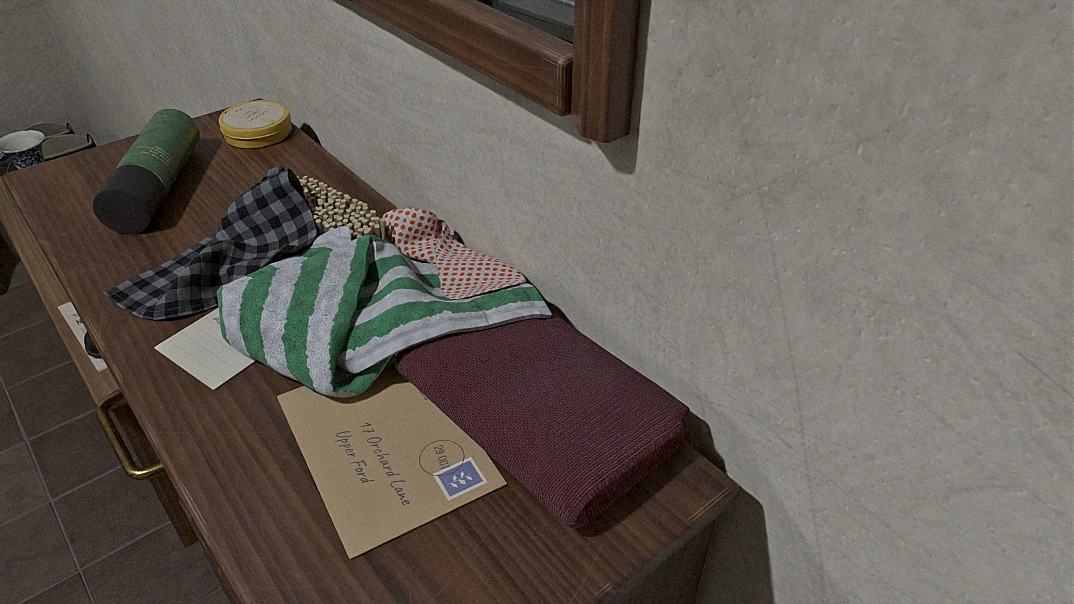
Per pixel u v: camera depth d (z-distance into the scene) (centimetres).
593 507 50.7
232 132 87.8
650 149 49.7
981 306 36.4
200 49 119.4
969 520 42.2
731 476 57.6
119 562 148.2
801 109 39.7
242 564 48.8
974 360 37.9
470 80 63.0
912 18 33.4
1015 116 31.8
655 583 56.1
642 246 54.5
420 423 57.4
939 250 36.9
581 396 54.8
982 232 34.9
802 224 42.7
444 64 65.1
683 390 57.8
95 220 77.9
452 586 47.7
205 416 58.1
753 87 41.4
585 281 62.1
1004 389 37.3
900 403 42.5
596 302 62.1
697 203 48.4
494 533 50.5
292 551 49.5
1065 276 32.9
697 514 51.7
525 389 55.6
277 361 59.4
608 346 63.4
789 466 52.0
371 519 51.1
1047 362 35.1
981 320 36.7
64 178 84.0
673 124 47.2
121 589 144.0
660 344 57.7
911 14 33.4
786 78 39.6
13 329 198.7
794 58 38.7
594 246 59.1
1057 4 29.0
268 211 72.3
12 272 216.7
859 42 35.7
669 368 58.1
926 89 34.2
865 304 41.6
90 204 80.1
